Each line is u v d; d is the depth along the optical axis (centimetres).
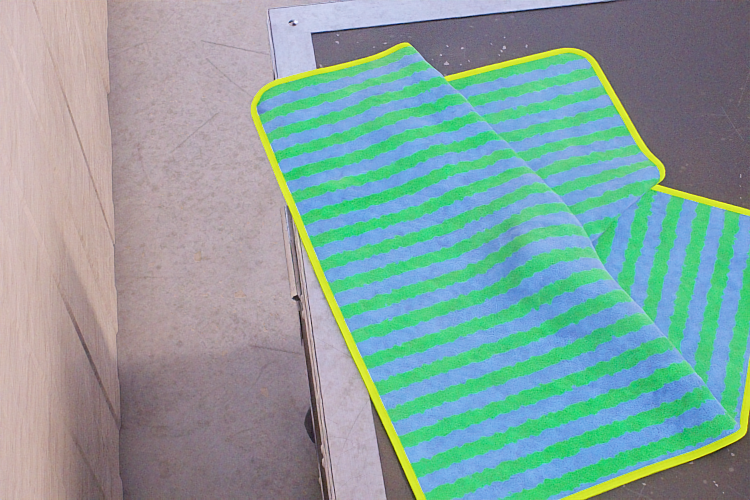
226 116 154.2
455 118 79.2
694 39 84.8
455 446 67.0
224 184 148.1
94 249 126.5
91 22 146.9
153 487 125.8
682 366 67.8
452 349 70.5
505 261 72.5
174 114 154.4
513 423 67.8
